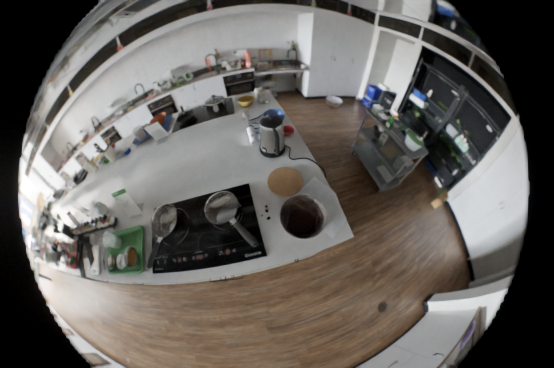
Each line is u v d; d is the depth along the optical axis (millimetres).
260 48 2383
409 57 1647
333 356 826
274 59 2677
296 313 1149
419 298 983
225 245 638
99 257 514
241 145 979
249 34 2049
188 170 884
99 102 1642
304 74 2753
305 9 1378
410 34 992
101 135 1890
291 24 1981
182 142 1045
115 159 1024
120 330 710
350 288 1239
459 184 1268
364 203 1753
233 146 978
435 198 1662
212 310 1153
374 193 1824
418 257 1280
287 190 775
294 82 3300
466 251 1051
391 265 1302
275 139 735
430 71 1343
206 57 2026
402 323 870
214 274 570
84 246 531
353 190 1861
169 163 931
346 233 653
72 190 867
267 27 1982
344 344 894
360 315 1056
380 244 1456
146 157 993
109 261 501
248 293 1272
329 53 2208
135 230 653
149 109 2169
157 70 1982
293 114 2812
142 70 1791
